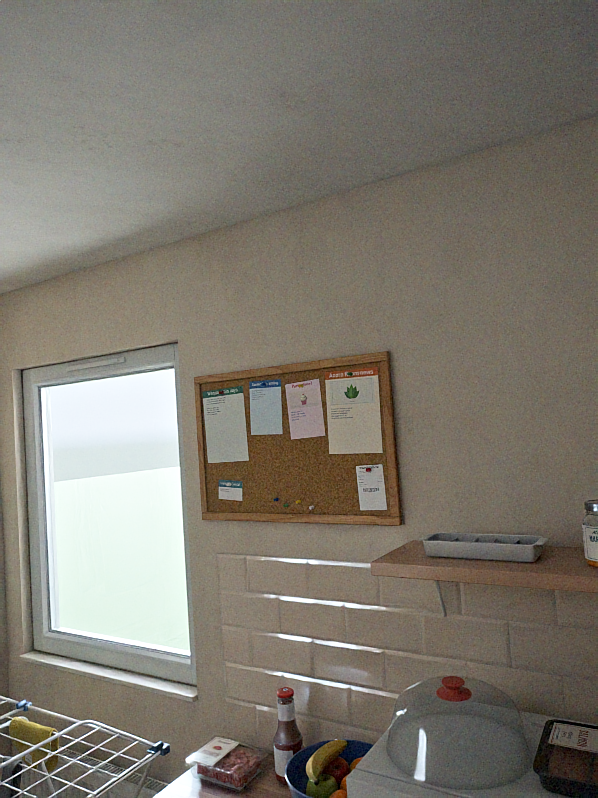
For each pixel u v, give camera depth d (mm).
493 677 1311
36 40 883
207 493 1740
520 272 1298
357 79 1037
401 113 1161
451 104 1140
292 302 1607
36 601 2239
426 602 1393
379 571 1211
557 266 1259
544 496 1268
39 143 1184
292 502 1586
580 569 1057
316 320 1567
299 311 1595
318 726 1544
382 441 1452
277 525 1624
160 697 1845
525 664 1276
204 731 1751
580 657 1220
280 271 1628
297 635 1579
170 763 1821
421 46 957
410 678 1412
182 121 1137
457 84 1073
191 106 1087
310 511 1556
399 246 1447
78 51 914
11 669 2249
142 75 985
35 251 1839
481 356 1340
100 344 2008
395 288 1451
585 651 1216
